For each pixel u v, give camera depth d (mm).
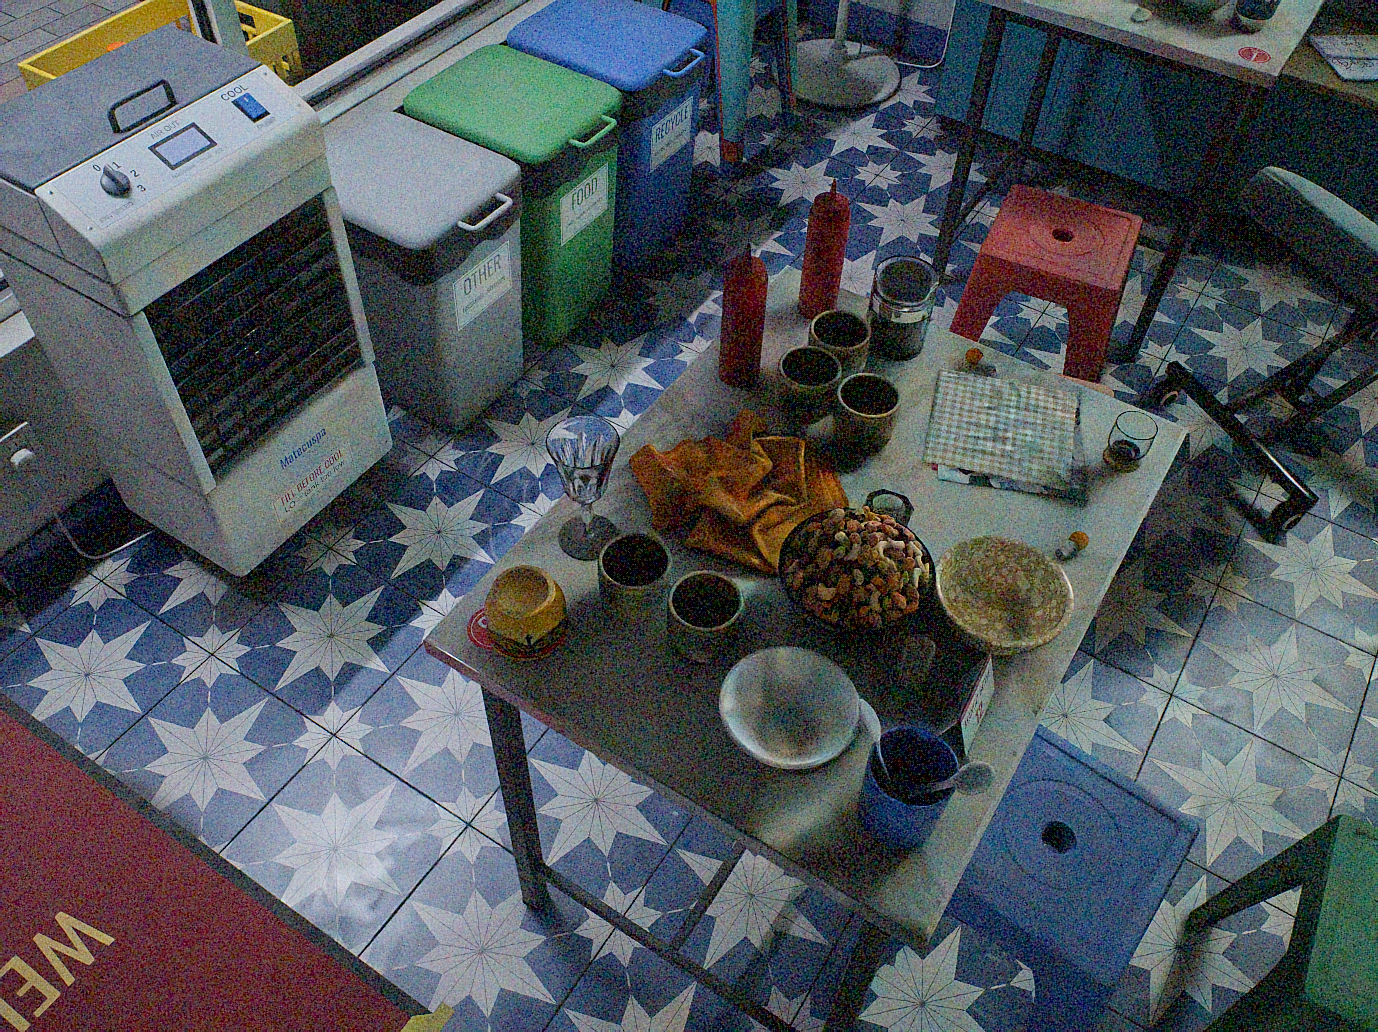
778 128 3315
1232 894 1689
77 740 1974
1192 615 2222
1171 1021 1726
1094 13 2243
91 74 1747
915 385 1532
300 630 2136
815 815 1125
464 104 2333
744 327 1439
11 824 1867
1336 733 2060
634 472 1406
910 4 3529
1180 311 2827
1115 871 1406
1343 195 2821
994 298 2260
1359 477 2477
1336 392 2382
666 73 2489
